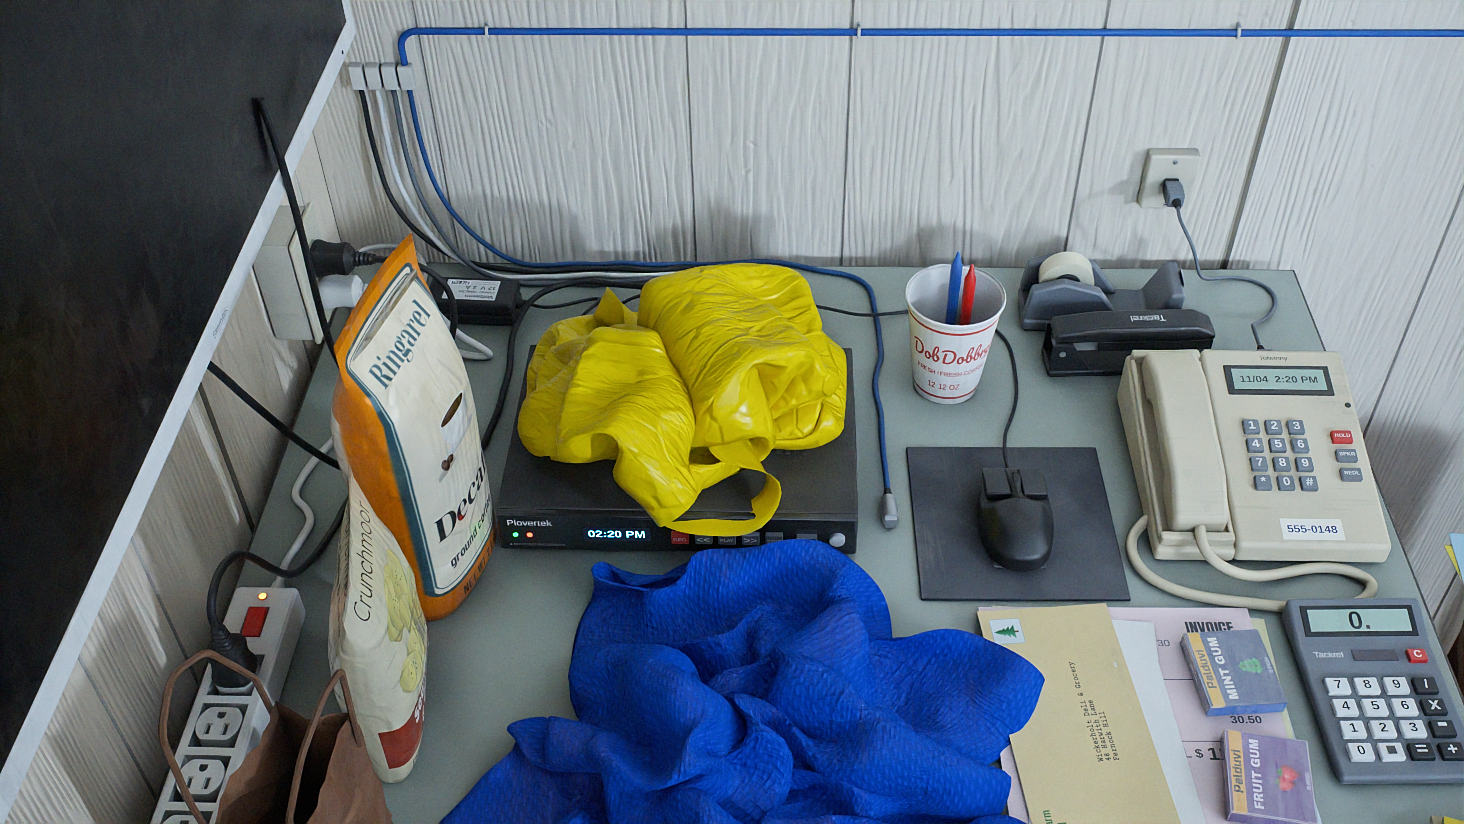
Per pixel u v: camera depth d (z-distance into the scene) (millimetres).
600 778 1052
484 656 1146
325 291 1333
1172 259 1525
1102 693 1100
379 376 1011
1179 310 1351
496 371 1390
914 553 1215
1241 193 1467
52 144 790
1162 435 1214
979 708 1080
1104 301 1385
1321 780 1052
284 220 1304
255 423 1306
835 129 1430
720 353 1162
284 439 1382
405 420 1028
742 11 1345
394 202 1481
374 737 1024
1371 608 1135
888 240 1522
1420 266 1519
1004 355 1393
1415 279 1531
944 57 1370
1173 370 1248
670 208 1504
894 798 1000
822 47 1368
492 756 1079
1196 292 1457
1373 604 1137
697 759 966
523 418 1209
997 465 1283
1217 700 1084
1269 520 1195
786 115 1421
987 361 1388
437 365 1065
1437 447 1701
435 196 1504
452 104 1427
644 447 1121
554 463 1232
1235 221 1492
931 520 1237
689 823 953
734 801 991
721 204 1498
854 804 989
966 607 1173
